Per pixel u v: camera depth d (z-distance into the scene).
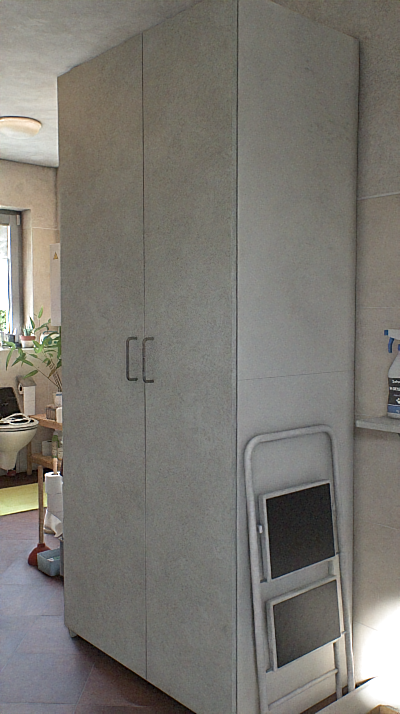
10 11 2.724
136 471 2.172
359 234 2.158
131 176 2.129
